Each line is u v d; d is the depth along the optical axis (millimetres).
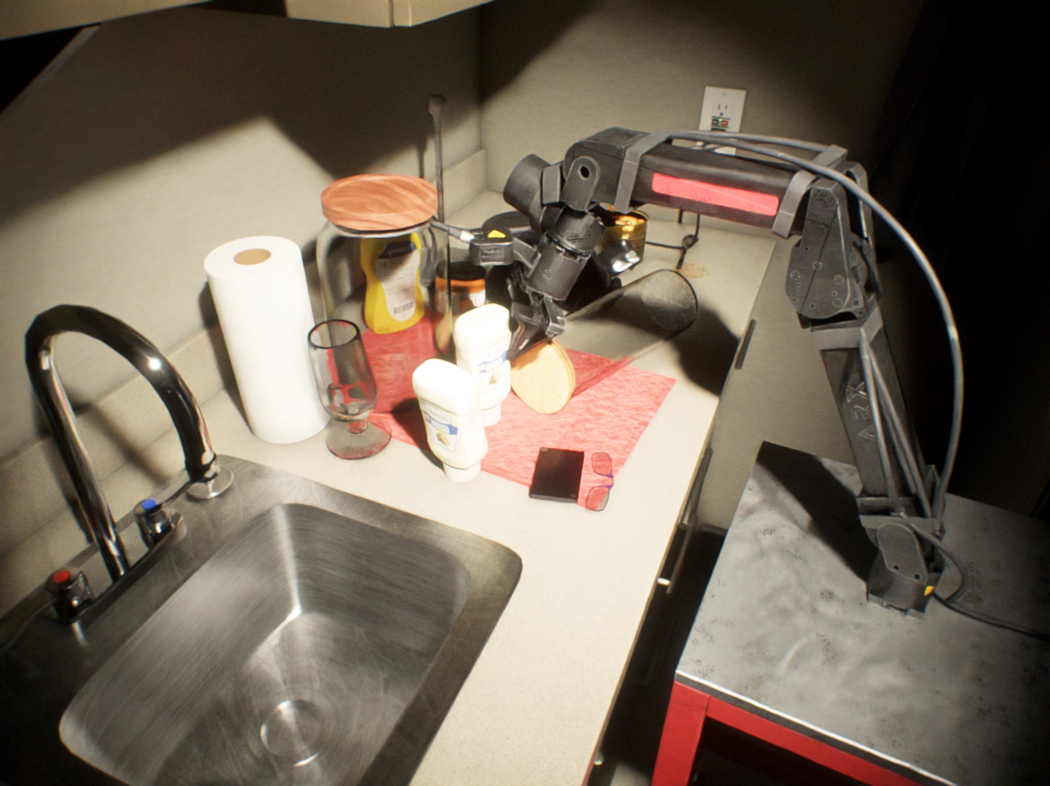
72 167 754
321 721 790
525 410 983
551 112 1505
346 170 1181
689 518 994
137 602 721
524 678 666
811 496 946
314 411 920
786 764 1327
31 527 791
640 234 1319
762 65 1315
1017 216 1283
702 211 725
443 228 826
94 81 754
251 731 776
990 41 1089
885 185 1261
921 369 1481
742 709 727
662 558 788
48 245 750
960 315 1401
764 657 753
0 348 730
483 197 1607
